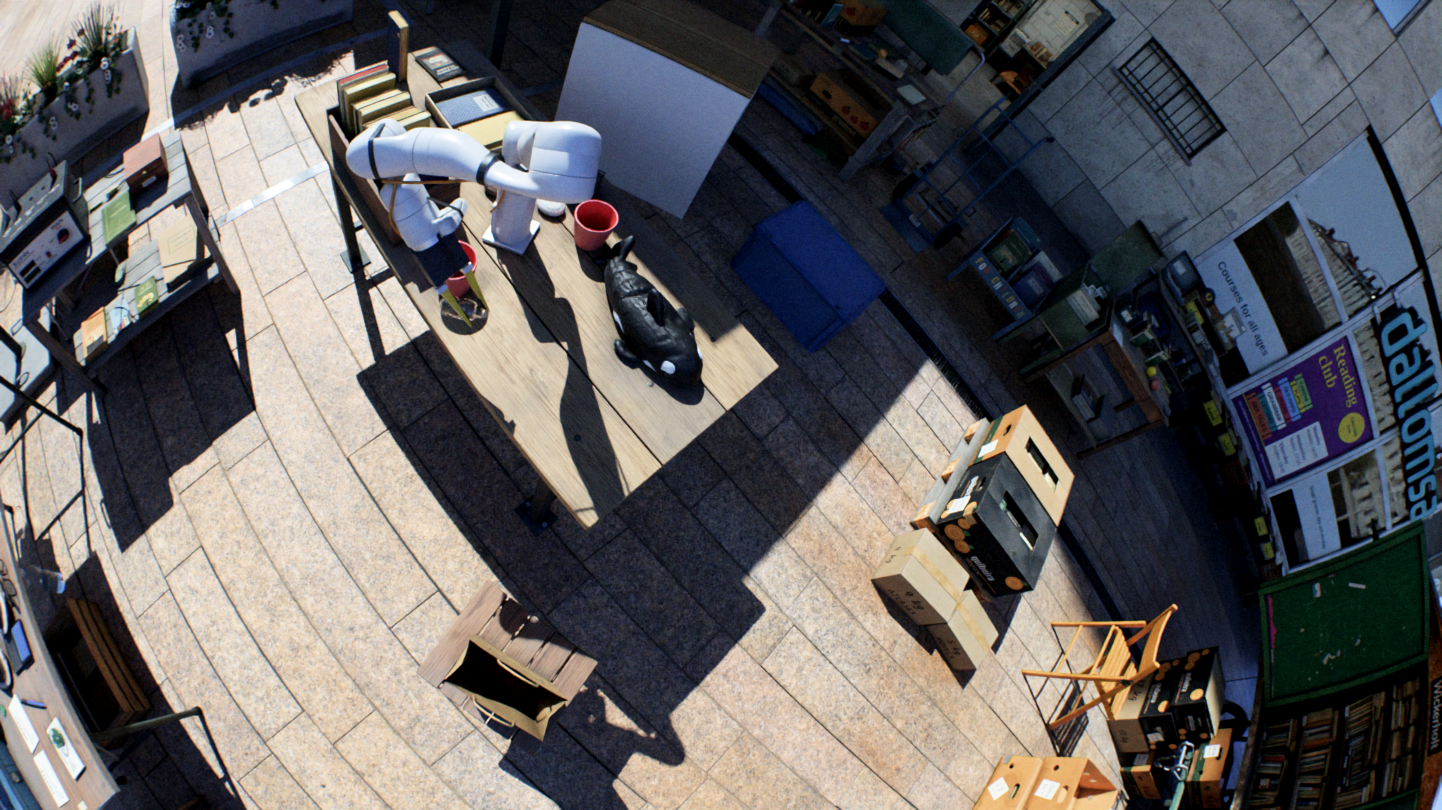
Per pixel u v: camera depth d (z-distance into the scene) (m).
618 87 1.926
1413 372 1.899
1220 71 2.658
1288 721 1.344
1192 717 1.831
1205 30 2.524
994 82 6.575
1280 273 5.077
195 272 1.268
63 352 0.782
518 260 1.178
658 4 1.922
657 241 1.366
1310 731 1.117
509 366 1.071
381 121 0.609
